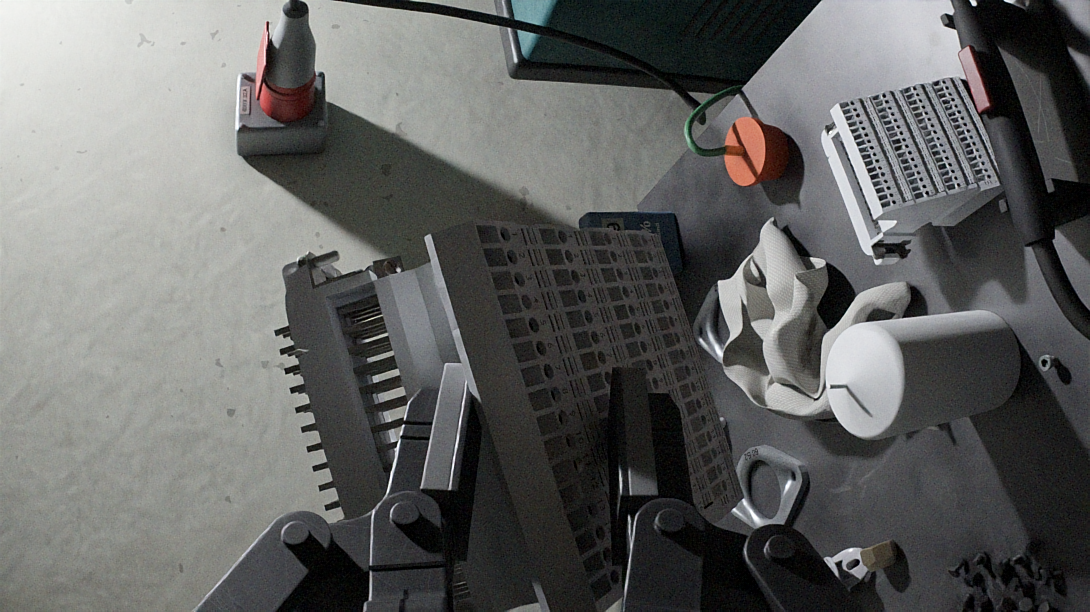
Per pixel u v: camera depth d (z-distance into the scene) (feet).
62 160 2.494
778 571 0.375
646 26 2.854
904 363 1.280
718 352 2.509
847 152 1.683
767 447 2.293
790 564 0.378
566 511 0.480
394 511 0.399
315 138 2.778
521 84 3.365
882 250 1.582
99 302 2.382
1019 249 1.415
